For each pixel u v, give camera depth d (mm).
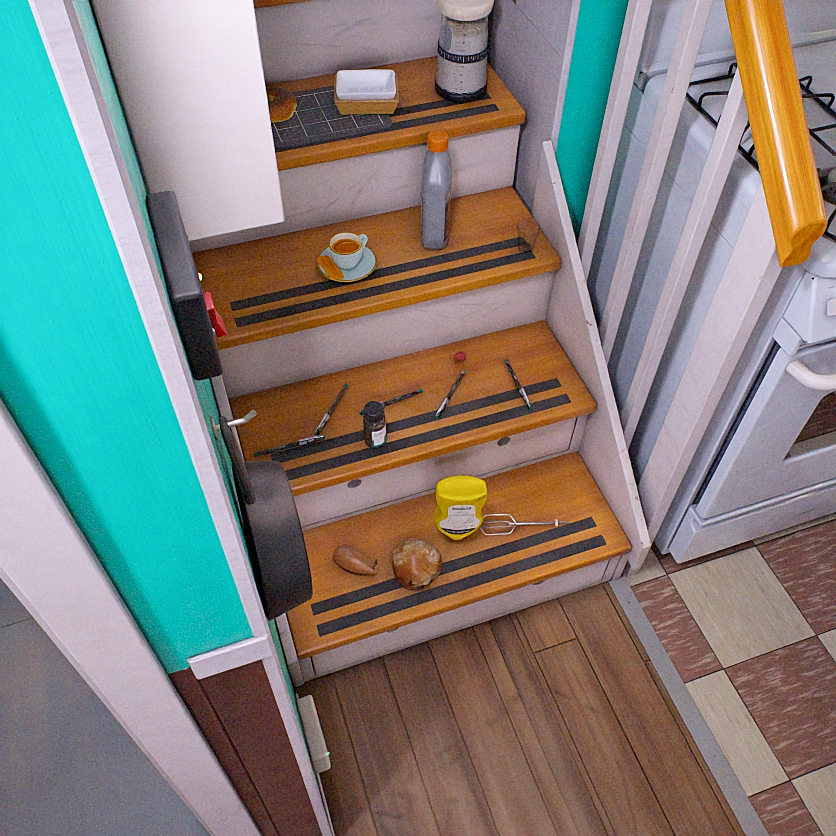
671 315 1433
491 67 1753
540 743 1635
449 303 1682
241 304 1572
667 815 1558
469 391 1695
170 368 479
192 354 590
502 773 1599
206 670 782
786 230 1085
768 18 1037
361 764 1606
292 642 1503
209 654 763
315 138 1578
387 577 1642
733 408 1455
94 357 457
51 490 511
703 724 1661
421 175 1707
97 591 607
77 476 525
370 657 1723
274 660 826
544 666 1731
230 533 629
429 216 1608
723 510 1665
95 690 773
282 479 880
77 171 373
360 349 1695
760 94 1053
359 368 1730
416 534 1703
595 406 1682
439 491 1544
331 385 1700
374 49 1717
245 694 870
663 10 1393
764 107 1052
